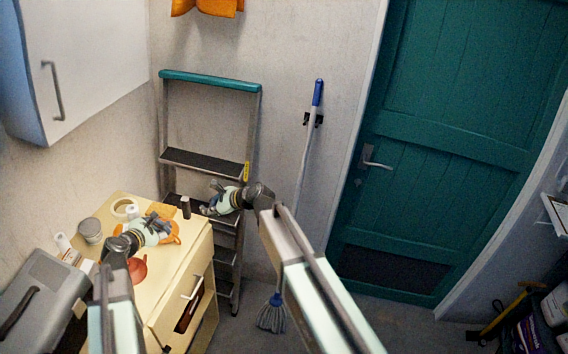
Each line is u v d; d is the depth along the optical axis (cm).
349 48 96.6
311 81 106.9
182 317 122.4
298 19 95.4
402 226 145.5
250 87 107.9
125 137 114.4
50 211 81.2
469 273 146.3
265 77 110.5
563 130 84.2
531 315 128.3
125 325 41.8
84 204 97.8
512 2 75.2
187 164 124.3
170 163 125.9
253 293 180.5
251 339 156.2
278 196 142.1
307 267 53.6
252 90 108.2
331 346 40.2
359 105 106.8
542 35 76.7
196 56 112.2
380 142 123.6
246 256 175.5
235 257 144.3
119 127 109.2
